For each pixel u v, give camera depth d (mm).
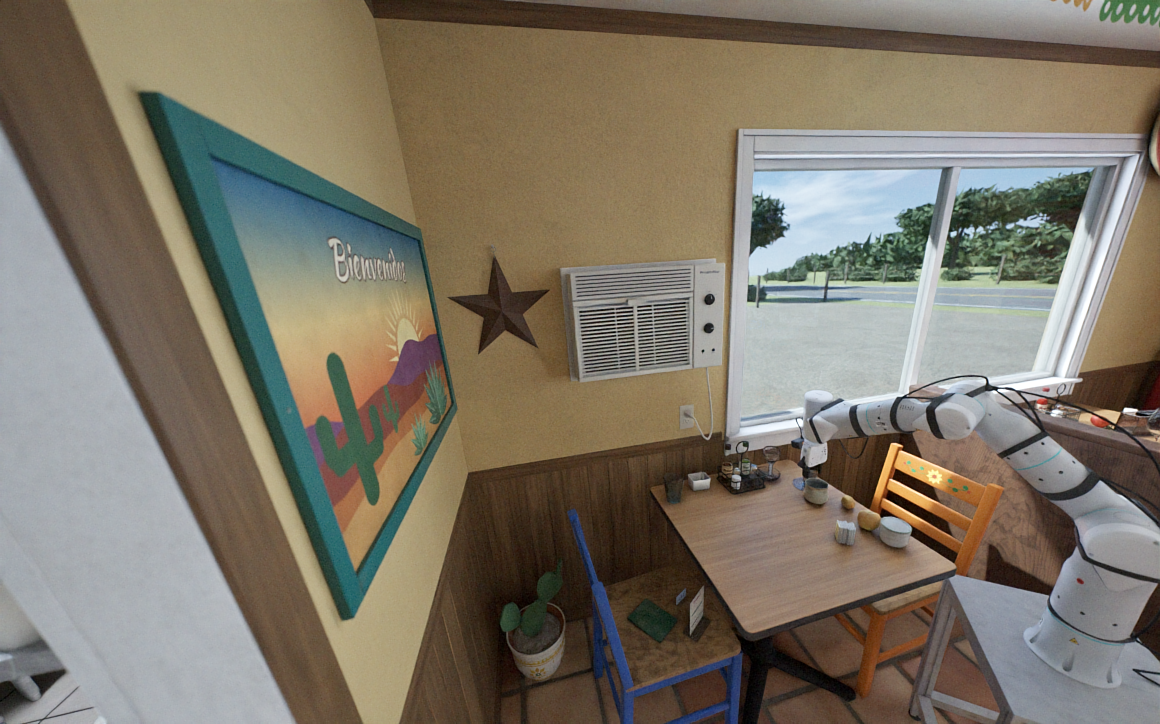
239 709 398
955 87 1519
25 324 268
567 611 1860
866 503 2129
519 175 1260
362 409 662
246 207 439
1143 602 812
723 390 1694
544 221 1319
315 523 480
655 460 1718
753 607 1050
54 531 310
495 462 1546
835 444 1942
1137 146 1803
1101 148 1758
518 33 1147
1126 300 2126
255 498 398
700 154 1372
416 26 1089
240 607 369
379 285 817
